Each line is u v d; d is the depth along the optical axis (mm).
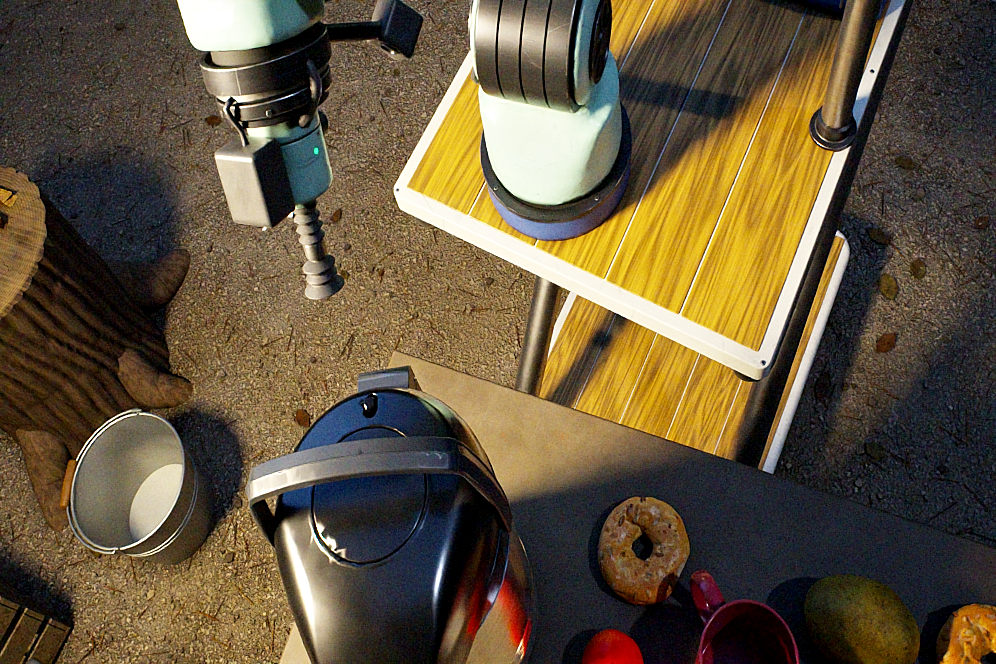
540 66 806
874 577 820
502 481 909
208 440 2063
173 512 1785
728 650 811
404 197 1037
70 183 2430
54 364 1844
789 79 1019
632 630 834
